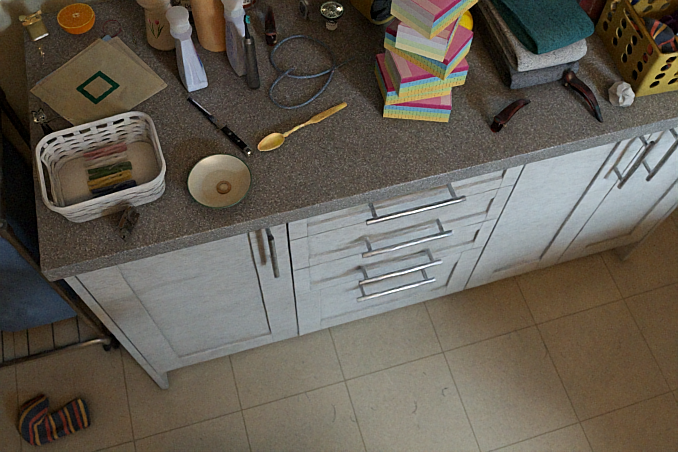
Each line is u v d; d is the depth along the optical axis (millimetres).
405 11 956
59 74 1205
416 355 1902
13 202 1407
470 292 2002
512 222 1512
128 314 1337
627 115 1197
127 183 1082
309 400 1831
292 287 1465
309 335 1923
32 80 1202
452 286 1785
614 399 1852
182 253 1197
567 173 1386
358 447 1773
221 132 1154
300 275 1420
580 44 1166
